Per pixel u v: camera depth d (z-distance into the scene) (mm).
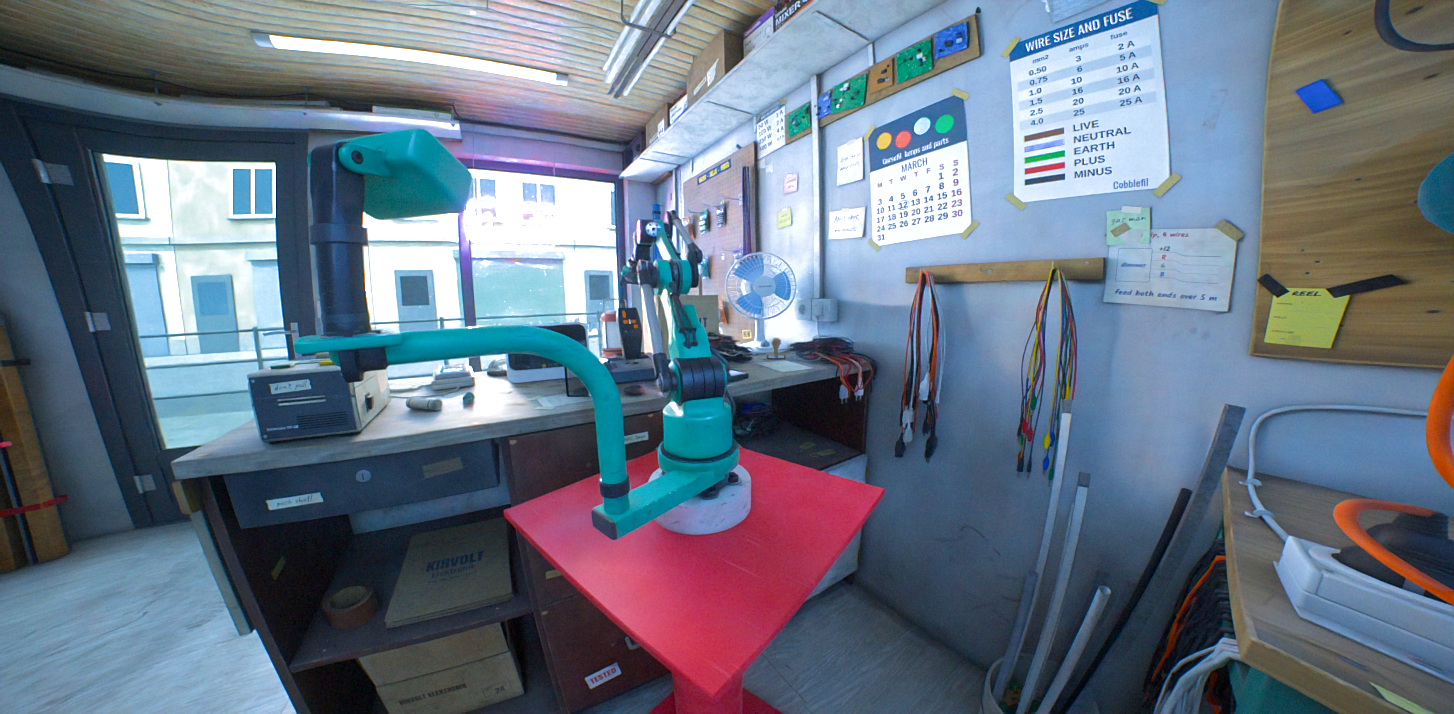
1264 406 440
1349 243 356
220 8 846
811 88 1248
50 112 1060
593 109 1916
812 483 569
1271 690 216
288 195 1527
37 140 1057
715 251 1898
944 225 934
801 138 1342
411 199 261
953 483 963
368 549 813
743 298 1295
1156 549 516
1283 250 404
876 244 1120
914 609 1069
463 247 2071
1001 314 838
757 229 1622
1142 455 605
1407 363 335
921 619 1046
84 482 1170
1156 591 419
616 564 391
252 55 1059
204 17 868
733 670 262
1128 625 432
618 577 371
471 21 1148
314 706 487
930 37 873
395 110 1560
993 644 847
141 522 1257
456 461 600
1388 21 322
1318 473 391
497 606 682
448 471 594
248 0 838
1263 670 210
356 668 660
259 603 445
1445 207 305
